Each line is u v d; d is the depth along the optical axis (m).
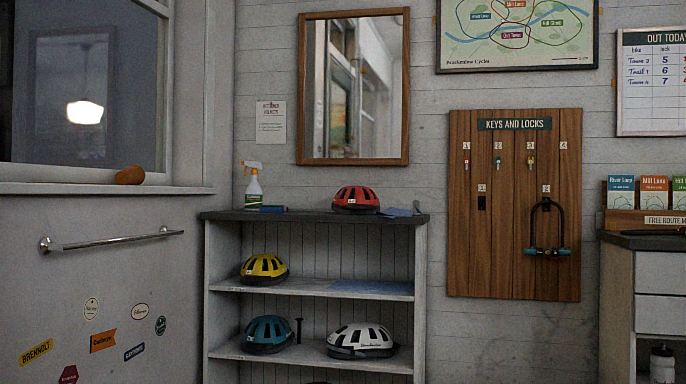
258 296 2.512
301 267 2.468
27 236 1.377
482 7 2.317
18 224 1.349
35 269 1.404
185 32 2.307
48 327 1.449
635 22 2.198
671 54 2.154
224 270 2.366
